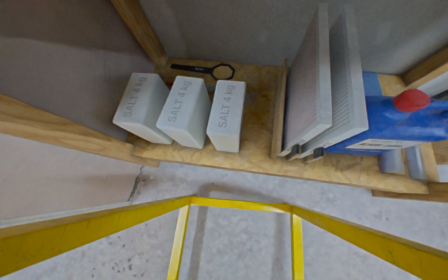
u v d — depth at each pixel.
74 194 0.469
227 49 0.652
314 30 0.367
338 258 0.640
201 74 0.686
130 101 0.415
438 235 0.653
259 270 0.636
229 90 0.416
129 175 0.692
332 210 0.698
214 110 0.398
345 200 0.709
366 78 0.648
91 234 0.198
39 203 0.388
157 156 0.571
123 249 0.676
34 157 0.366
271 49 0.624
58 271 0.658
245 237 0.675
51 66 0.372
